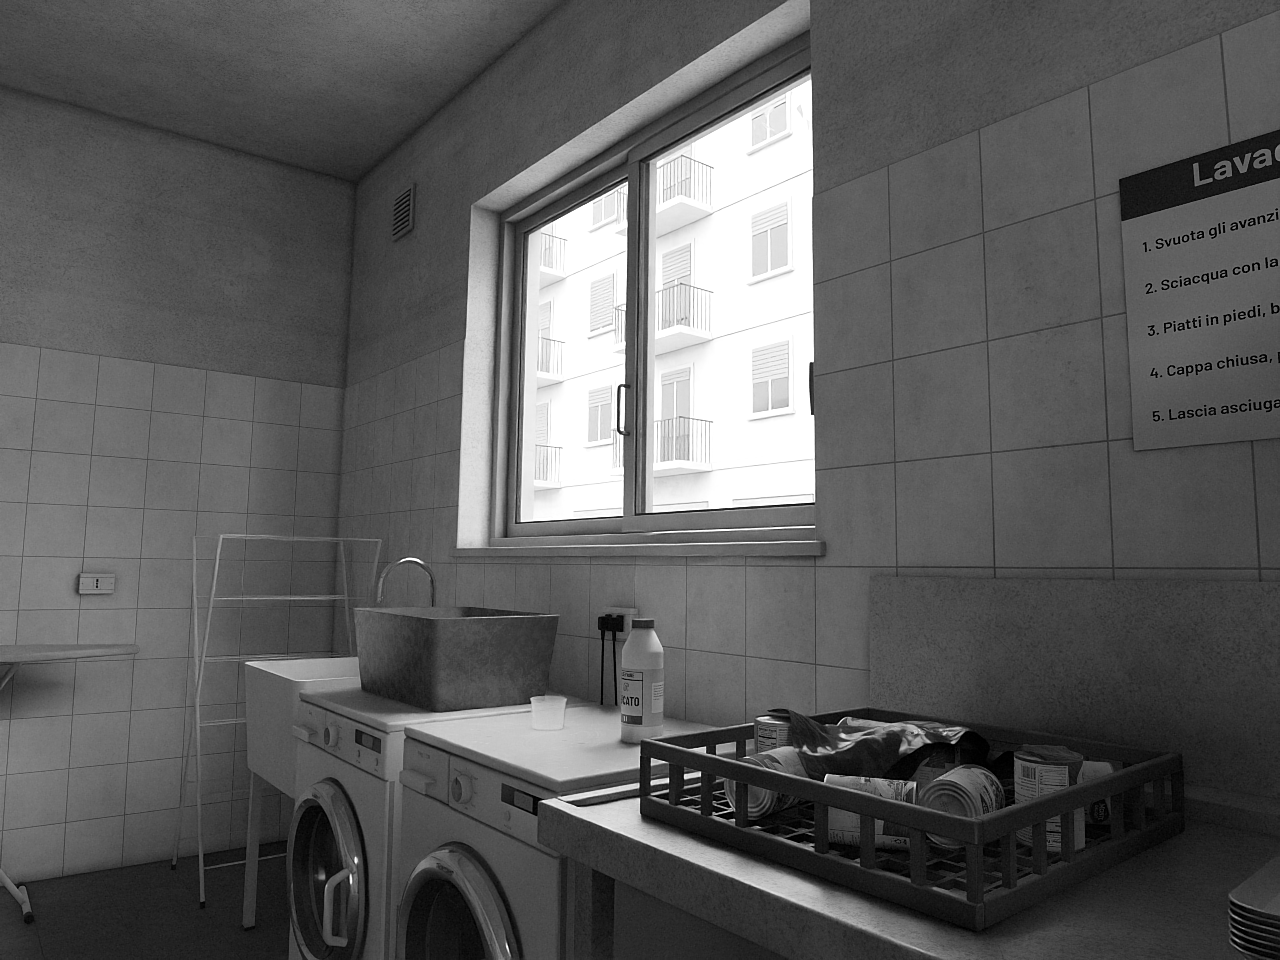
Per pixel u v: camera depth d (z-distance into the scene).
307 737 2.207
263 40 3.028
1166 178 1.335
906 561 1.652
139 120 3.583
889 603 1.656
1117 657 1.328
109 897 3.052
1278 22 1.230
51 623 3.283
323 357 4.030
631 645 1.748
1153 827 1.049
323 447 3.993
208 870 3.357
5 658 2.825
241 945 2.699
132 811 3.400
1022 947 0.767
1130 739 1.303
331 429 4.022
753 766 1.034
